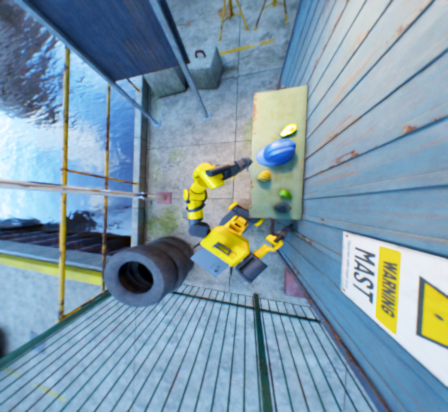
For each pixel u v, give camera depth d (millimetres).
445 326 238
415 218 294
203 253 659
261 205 939
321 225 658
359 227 431
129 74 1447
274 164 907
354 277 438
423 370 266
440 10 269
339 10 589
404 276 302
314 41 818
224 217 1865
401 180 319
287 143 772
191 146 2162
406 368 299
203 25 2105
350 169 487
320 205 675
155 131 2320
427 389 264
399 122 334
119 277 1763
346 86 526
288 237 1153
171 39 1098
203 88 2093
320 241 661
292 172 892
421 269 274
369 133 416
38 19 995
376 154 390
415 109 302
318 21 778
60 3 938
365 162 426
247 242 703
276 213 916
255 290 1937
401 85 331
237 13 1820
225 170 421
